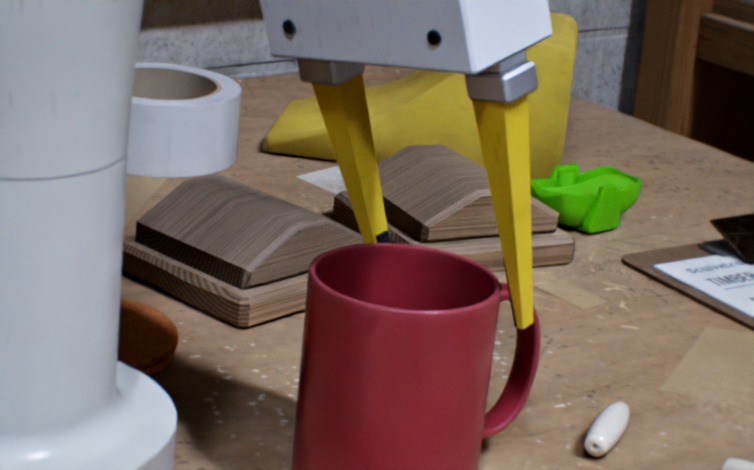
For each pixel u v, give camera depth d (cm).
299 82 144.4
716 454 86.9
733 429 89.8
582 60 170.9
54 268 59.1
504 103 72.9
